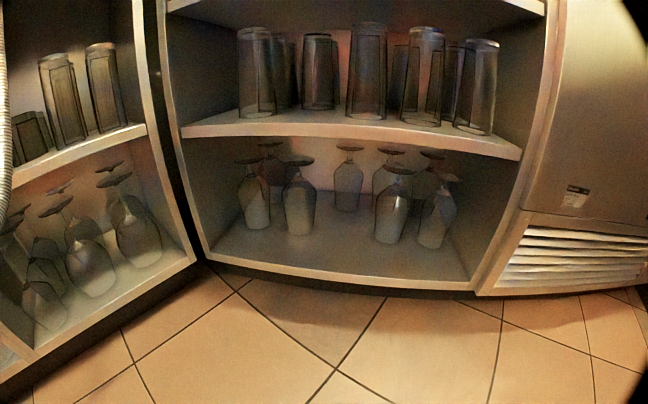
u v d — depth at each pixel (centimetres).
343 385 34.5
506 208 29.7
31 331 21.7
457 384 31.2
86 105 39.1
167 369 34.5
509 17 20.0
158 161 35.9
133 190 57.7
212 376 34.9
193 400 30.1
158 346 38.5
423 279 40.8
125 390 28.2
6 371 13.6
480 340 38.3
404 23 37.6
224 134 34.1
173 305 48.6
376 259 46.4
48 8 20.6
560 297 41.8
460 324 42.9
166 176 38.1
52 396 20.5
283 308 50.2
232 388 33.3
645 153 14.4
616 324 26.9
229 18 34.5
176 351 38.3
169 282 49.5
